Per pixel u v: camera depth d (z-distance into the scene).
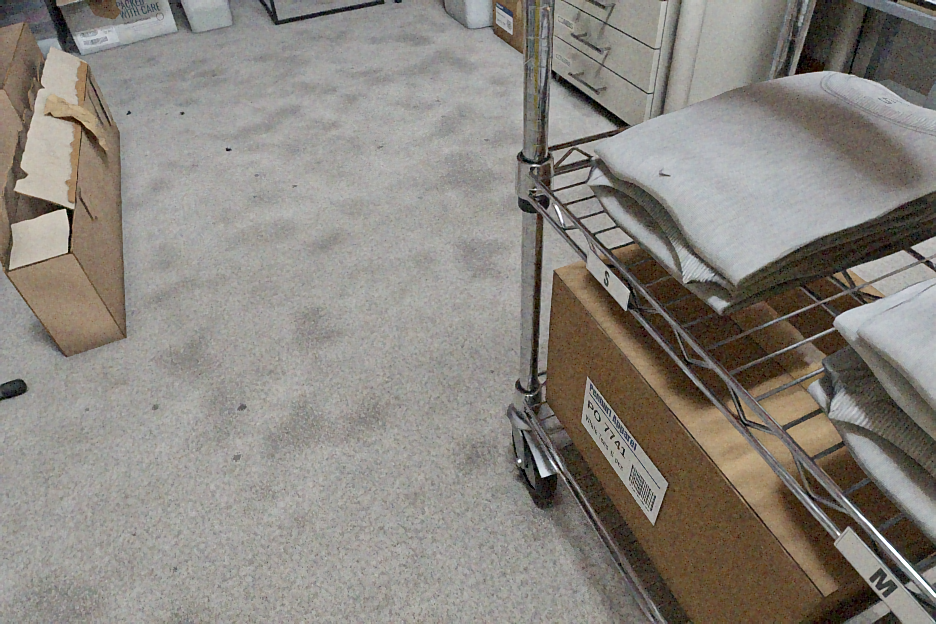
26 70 1.625
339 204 1.577
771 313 0.608
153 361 1.200
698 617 0.596
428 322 1.244
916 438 0.316
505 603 0.834
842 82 0.528
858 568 0.326
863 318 0.333
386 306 1.285
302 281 1.358
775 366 0.559
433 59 2.267
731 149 0.461
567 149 1.729
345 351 1.196
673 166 0.441
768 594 0.469
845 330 0.335
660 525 0.616
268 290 1.341
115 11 2.513
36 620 0.835
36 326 1.293
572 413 0.752
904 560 0.300
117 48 2.583
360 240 1.459
